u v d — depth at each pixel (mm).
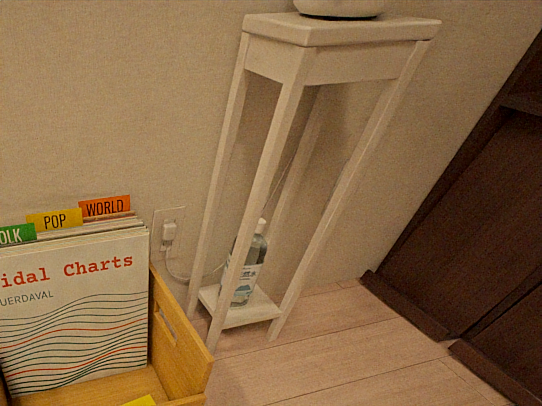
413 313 905
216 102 590
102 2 462
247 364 839
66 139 568
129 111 564
